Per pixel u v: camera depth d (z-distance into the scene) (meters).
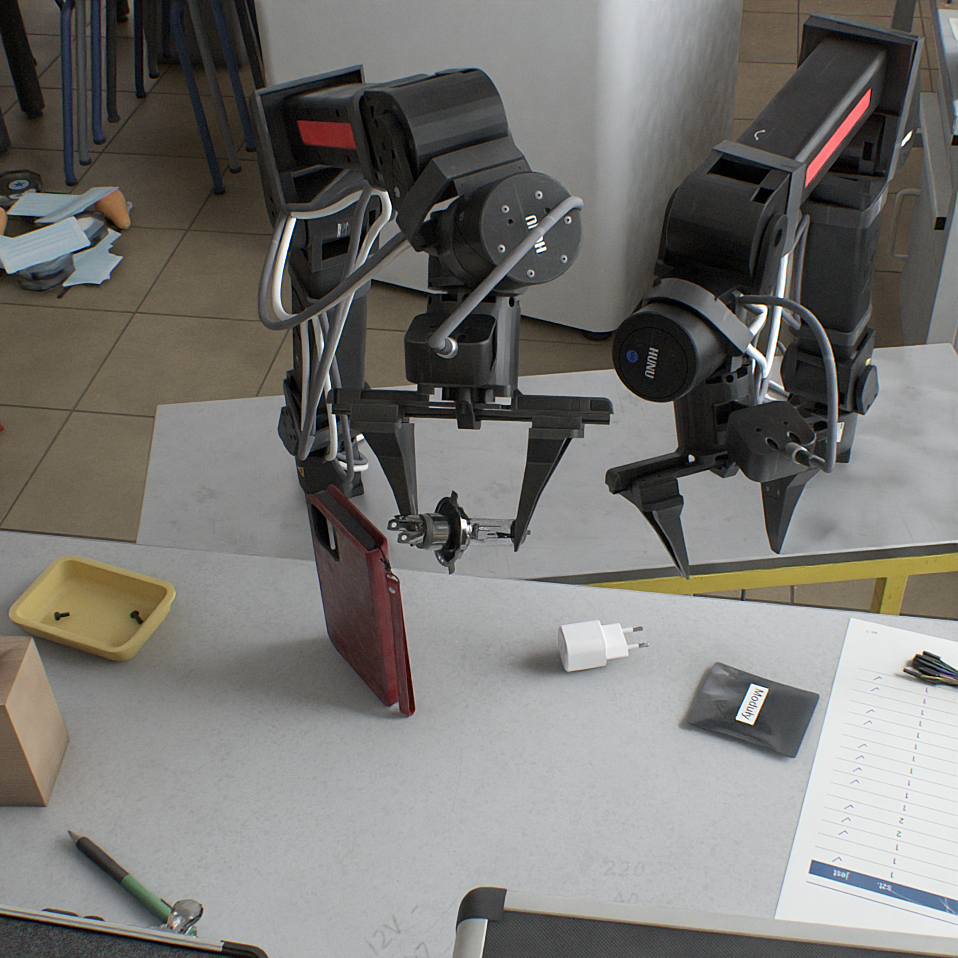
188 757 1.061
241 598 1.188
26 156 3.393
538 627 1.151
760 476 0.905
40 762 1.018
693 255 0.928
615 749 1.053
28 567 1.225
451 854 0.988
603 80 2.359
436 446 1.405
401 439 0.845
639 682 1.102
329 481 1.325
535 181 0.766
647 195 2.632
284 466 1.389
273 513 1.337
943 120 2.140
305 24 2.553
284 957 0.932
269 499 1.352
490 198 0.757
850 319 1.220
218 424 1.444
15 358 2.751
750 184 0.914
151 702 1.104
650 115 2.521
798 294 1.214
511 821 1.008
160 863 0.991
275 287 0.956
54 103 3.610
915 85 1.068
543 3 2.317
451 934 0.941
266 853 0.994
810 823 0.997
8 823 1.021
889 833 0.989
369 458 1.394
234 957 0.832
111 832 1.012
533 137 2.488
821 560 1.278
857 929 0.770
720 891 0.958
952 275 1.943
